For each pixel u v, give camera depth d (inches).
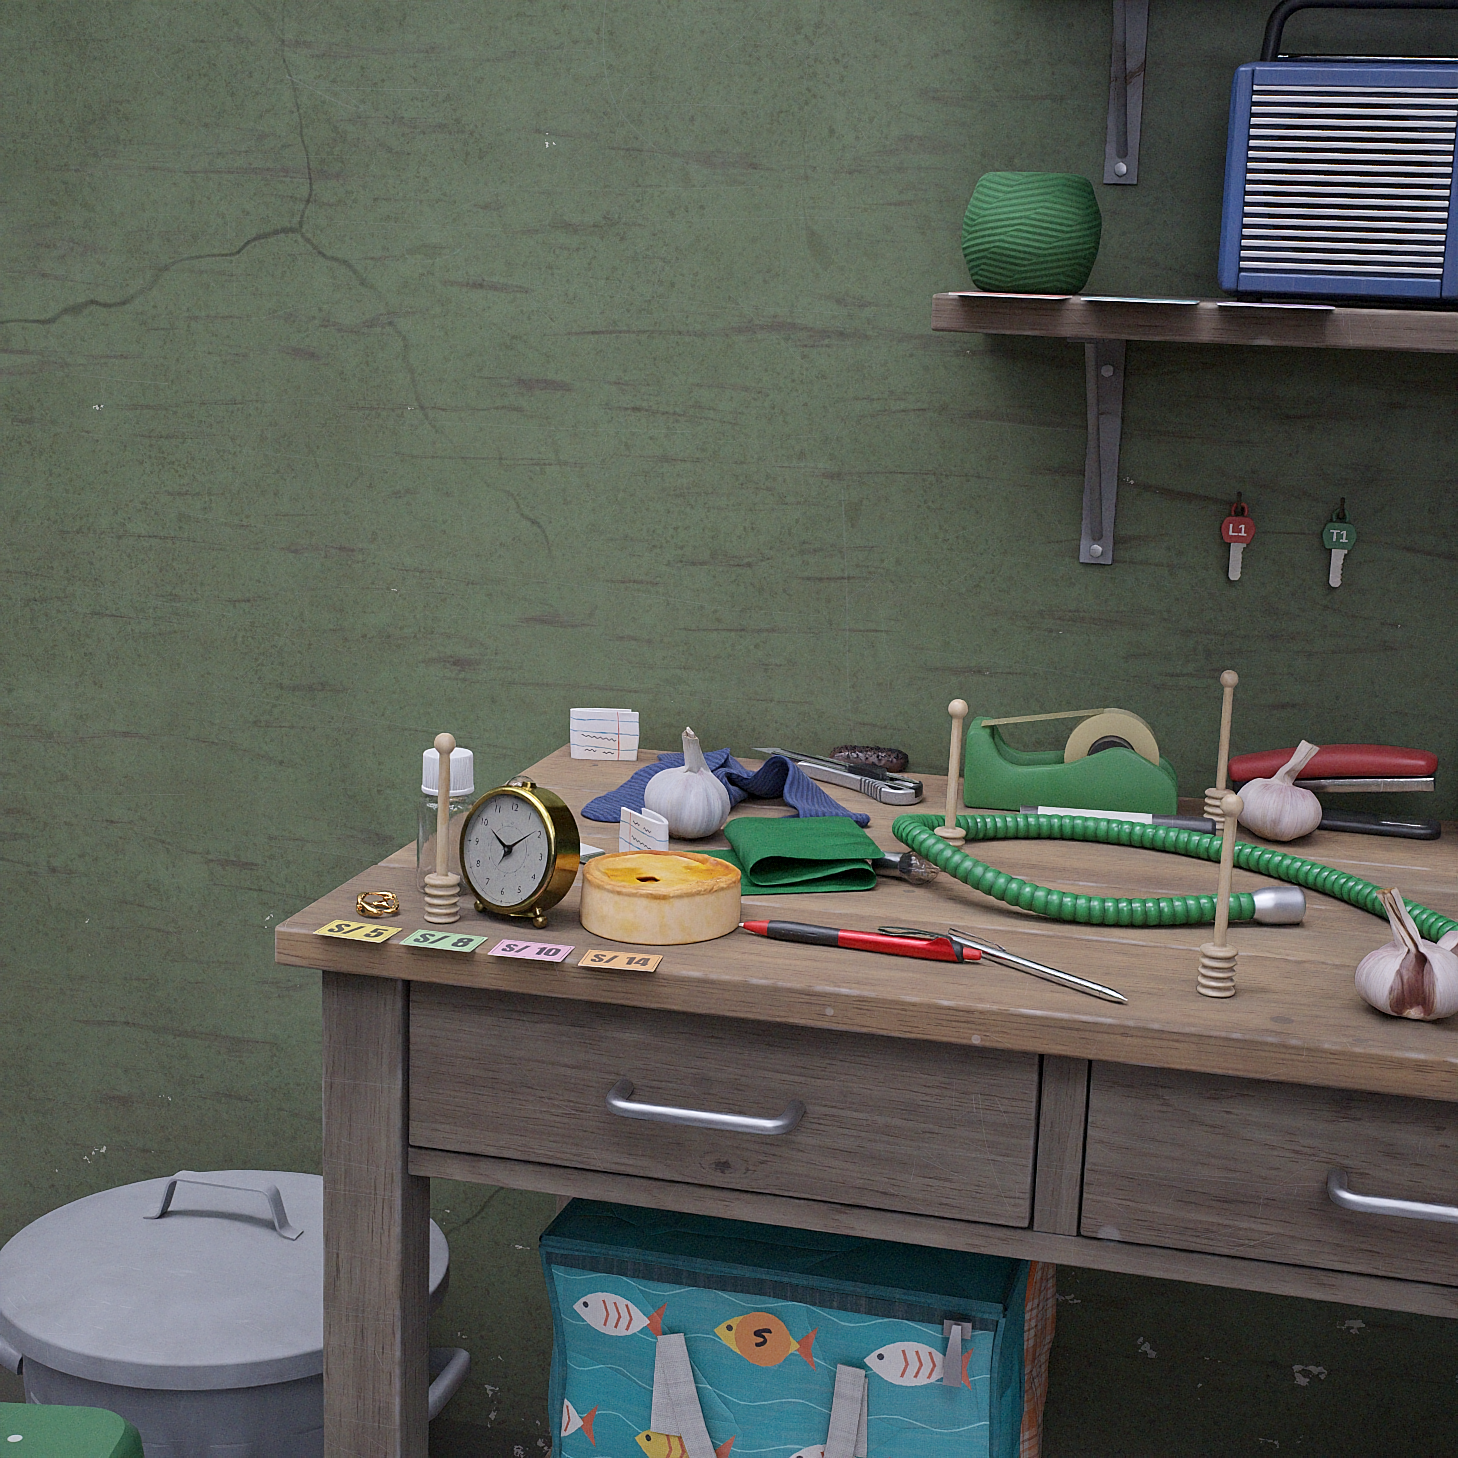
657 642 71.89
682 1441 57.80
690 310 69.64
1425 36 63.06
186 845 77.41
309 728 75.45
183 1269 67.30
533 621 72.79
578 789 66.86
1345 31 63.55
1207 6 64.32
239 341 73.50
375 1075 54.04
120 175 73.45
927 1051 50.75
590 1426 58.98
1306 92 57.97
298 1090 78.11
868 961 51.87
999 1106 50.58
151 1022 79.05
